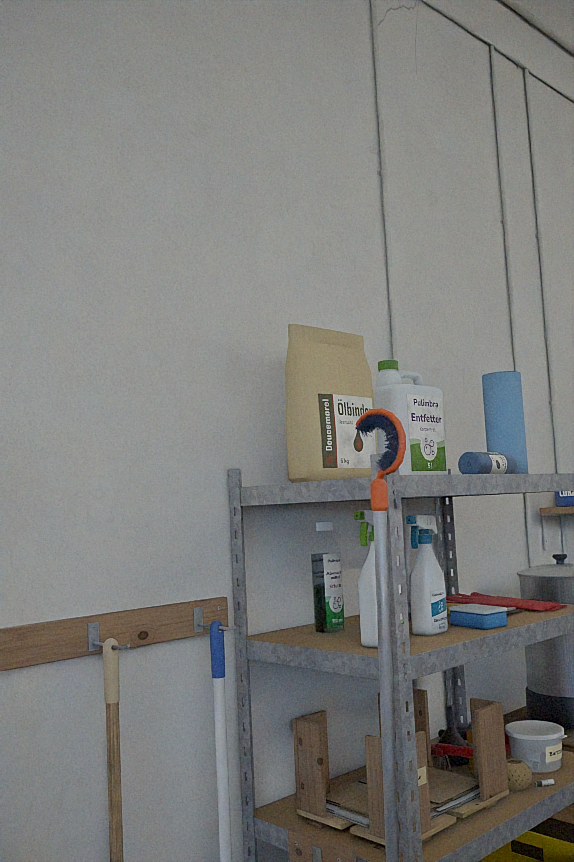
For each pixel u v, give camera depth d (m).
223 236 1.785
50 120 1.511
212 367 1.724
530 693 2.191
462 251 2.463
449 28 2.547
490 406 1.941
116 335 1.564
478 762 1.599
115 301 1.570
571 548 2.750
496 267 2.595
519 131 2.801
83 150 1.555
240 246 1.818
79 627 1.426
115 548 1.513
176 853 1.537
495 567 2.409
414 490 1.440
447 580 2.211
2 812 1.315
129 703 1.500
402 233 2.256
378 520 1.331
